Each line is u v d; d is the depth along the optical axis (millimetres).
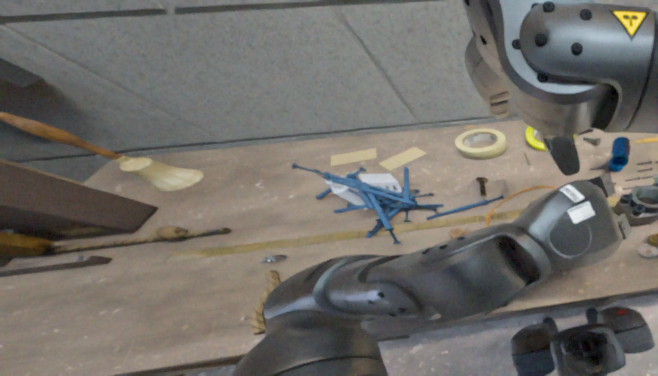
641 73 95
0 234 318
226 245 372
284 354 125
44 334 299
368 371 132
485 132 497
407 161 479
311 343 134
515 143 511
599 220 166
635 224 389
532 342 462
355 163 478
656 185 362
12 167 305
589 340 356
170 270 348
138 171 402
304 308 158
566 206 146
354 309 147
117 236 382
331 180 338
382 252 363
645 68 94
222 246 371
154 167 412
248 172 465
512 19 92
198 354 286
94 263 346
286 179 454
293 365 120
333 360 128
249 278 340
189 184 442
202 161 485
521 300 320
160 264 354
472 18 103
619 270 343
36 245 338
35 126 324
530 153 492
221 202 422
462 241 114
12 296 328
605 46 89
